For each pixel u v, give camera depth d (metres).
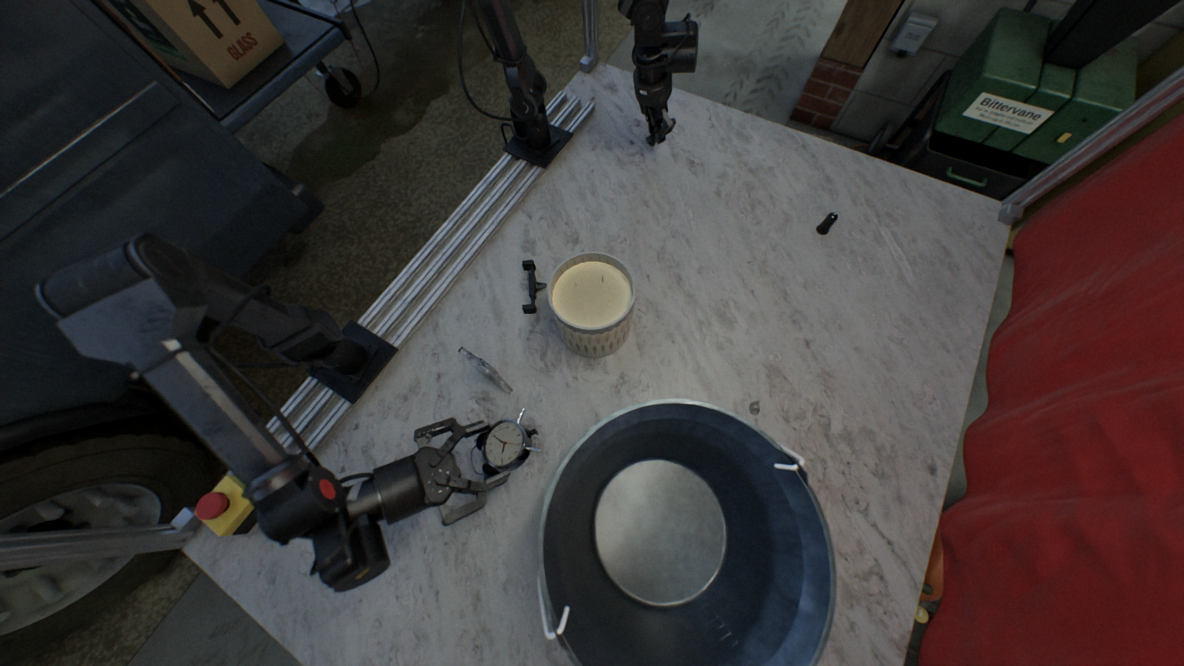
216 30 1.031
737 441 0.515
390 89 2.318
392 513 0.490
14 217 0.755
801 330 0.780
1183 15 1.237
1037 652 0.451
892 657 0.578
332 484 0.443
